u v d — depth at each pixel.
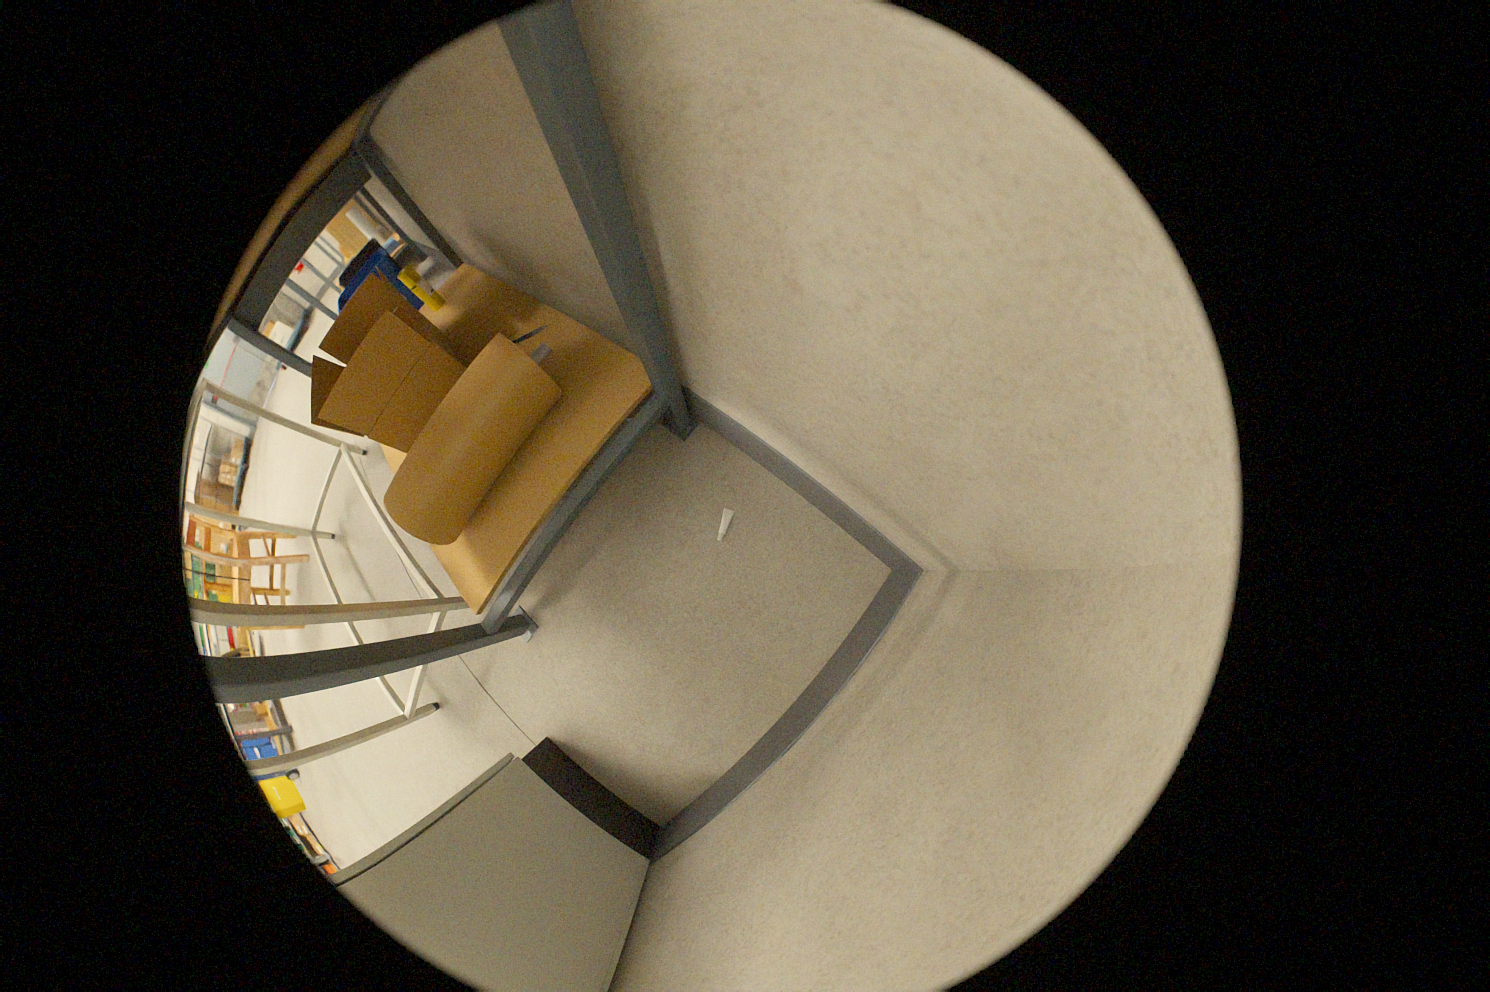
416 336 0.397
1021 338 0.120
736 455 0.703
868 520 0.535
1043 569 0.241
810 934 0.123
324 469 0.848
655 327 0.384
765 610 0.638
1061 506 0.174
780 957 0.108
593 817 0.466
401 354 0.391
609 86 0.100
